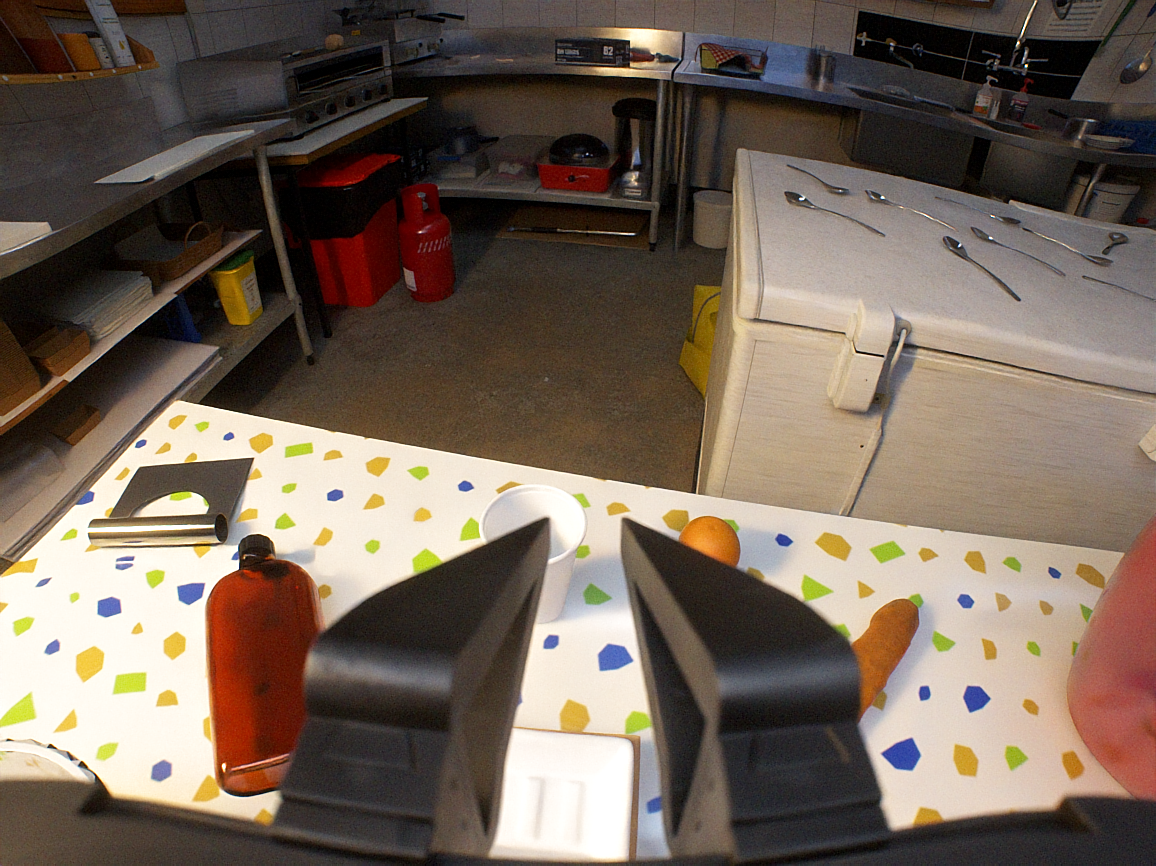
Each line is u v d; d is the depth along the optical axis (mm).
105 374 1549
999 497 827
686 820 78
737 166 1171
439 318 2403
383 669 68
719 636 75
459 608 84
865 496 892
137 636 397
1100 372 638
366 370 2119
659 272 2735
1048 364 657
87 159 1526
